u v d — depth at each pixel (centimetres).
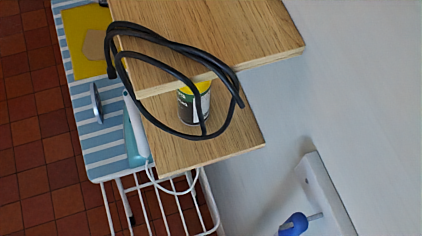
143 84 46.9
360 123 42.7
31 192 205.6
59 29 142.0
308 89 52.9
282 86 61.7
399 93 35.1
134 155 114.1
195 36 50.1
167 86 47.6
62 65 239.2
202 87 67.0
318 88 50.0
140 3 52.2
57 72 237.2
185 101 71.2
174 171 75.9
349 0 38.4
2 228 197.5
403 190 38.6
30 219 199.6
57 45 245.5
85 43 139.0
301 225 53.0
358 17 37.8
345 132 46.5
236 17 51.5
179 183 208.7
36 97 229.6
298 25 50.5
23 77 235.3
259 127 80.1
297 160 64.4
